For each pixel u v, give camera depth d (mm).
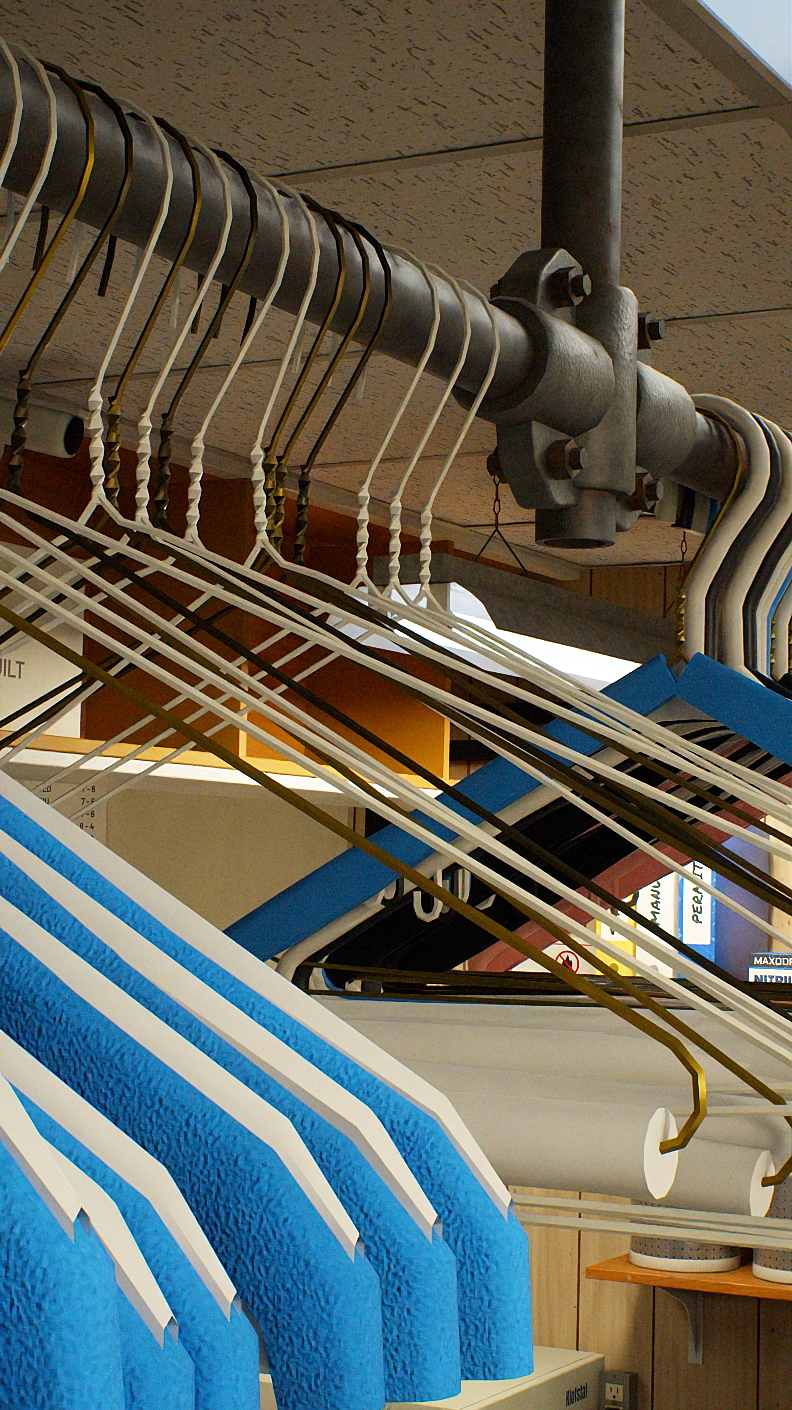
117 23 1663
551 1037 474
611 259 771
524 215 2117
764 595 915
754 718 835
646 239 2187
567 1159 324
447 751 3969
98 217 534
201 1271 204
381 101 1819
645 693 856
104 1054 227
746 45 1684
